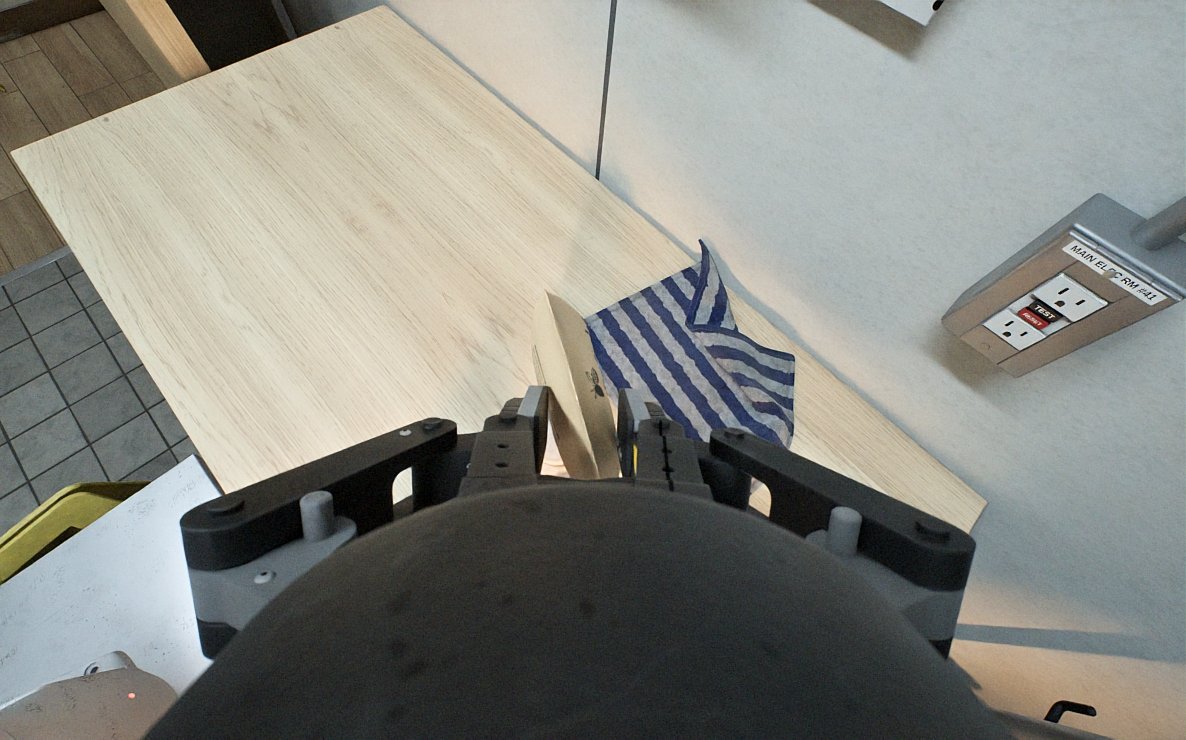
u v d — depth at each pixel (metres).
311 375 0.545
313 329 0.570
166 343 0.551
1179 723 0.537
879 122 0.389
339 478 0.091
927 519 0.082
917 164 0.387
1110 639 0.537
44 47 2.071
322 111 0.730
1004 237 0.373
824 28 0.377
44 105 1.924
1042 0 0.284
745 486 0.120
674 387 0.562
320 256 0.615
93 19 2.171
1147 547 0.440
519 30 0.648
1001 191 0.356
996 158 0.347
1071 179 0.323
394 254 0.624
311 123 0.717
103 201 0.632
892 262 0.455
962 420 0.505
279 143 0.696
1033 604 0.592
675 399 0.555
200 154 0.677
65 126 1.883
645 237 0.662
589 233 0.659
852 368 0.575
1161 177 0.292
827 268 0.514
